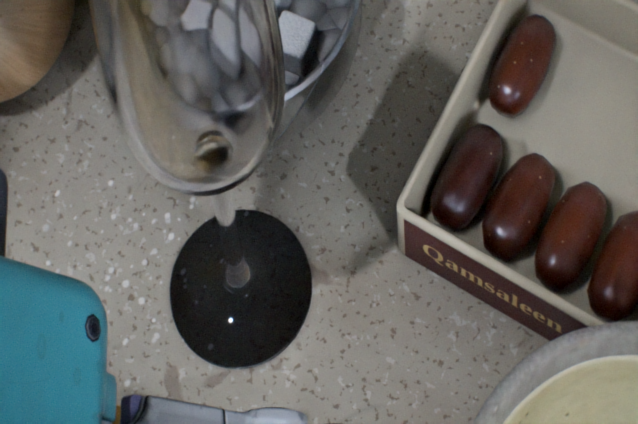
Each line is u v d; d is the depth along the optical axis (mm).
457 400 666
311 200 704
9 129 727
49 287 314
